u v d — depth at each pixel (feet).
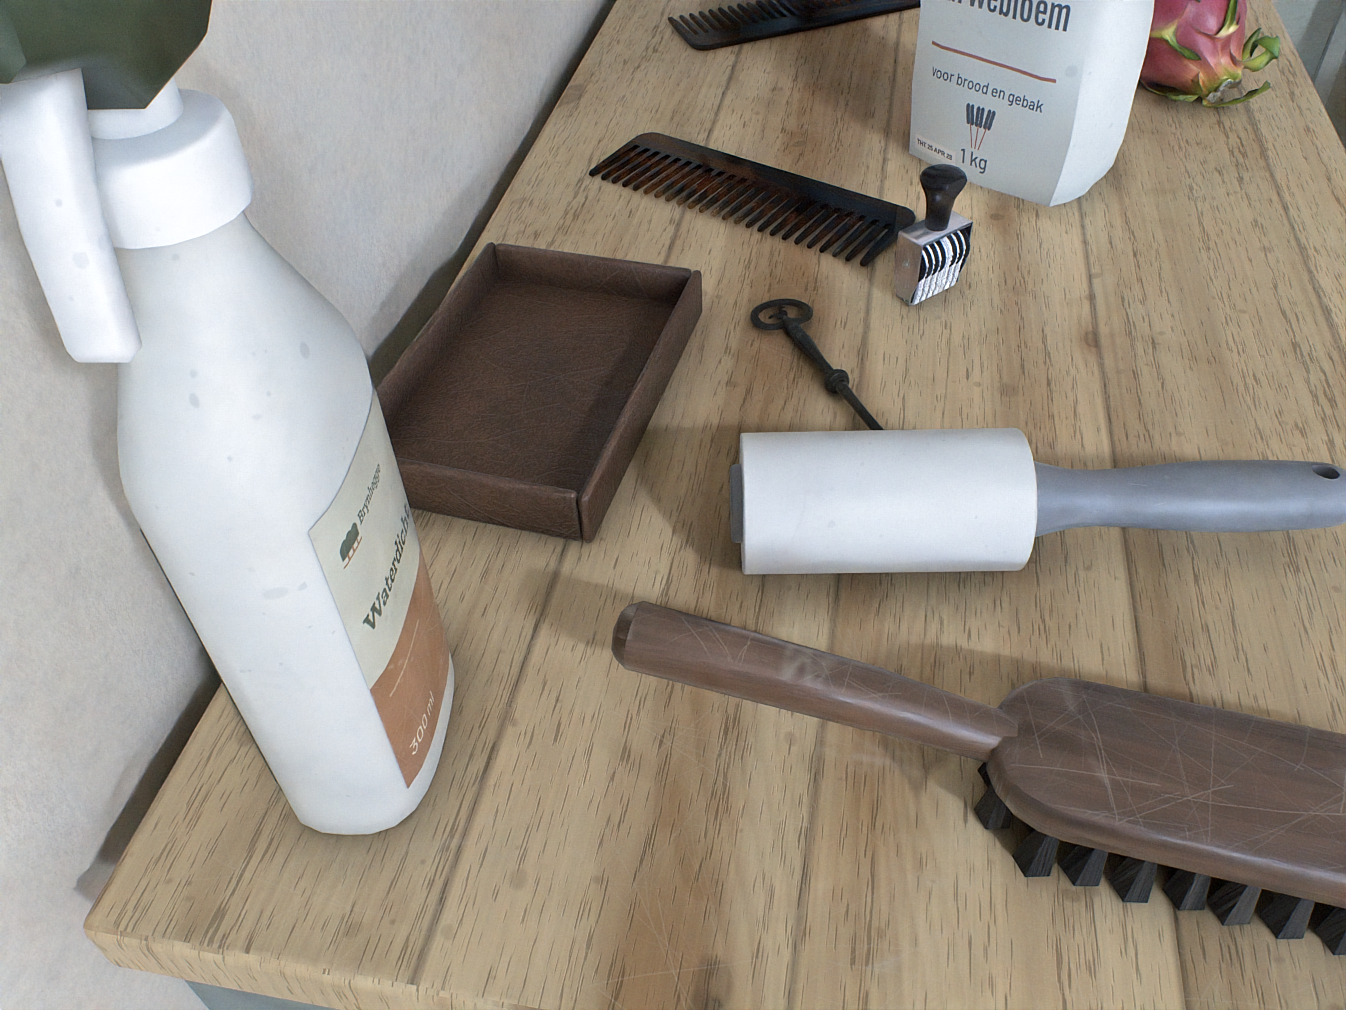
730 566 1.375
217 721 1.239
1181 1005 0.984
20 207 0.626
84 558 1.132
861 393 1.604
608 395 1.591
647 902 1.070
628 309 1.741
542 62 2.420
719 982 1.014
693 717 1.219
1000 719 1.059
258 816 1.152
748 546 1.264
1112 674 1.239
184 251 0.743
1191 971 1.005
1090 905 1.052
